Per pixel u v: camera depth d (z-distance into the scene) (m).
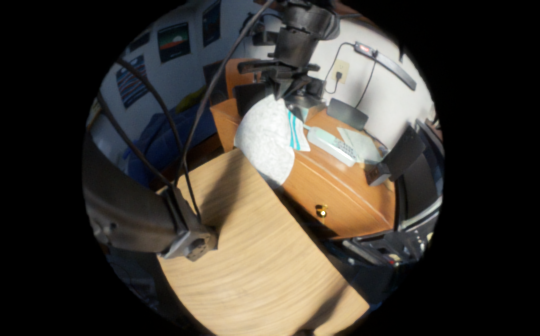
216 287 0.106
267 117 0.223
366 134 0.285
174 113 0.751
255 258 0.158
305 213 0.606
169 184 0.095
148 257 0.353
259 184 0.256
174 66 0.577
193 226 0.084
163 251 0.054
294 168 0.253
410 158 0.079
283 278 0.129
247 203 0.228
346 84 0.280
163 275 0.302
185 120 0.618
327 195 0.222
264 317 0.057
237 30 0.297
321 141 0.206
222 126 0.389
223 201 0.228
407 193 0.103
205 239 0.106
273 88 0.169
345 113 0.284
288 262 0.151
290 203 0.729
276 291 0.110
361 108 0.299
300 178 0.259
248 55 0.458
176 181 0.102
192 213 0.110
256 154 0.274
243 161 0.297
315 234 0.505
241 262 0.151
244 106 0.263
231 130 0.357
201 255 0.104
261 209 0.221
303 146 0.215
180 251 0.068
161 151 0.479
